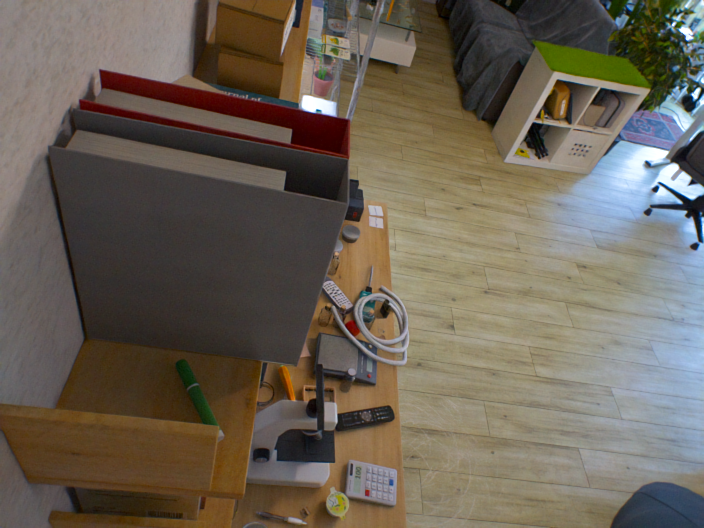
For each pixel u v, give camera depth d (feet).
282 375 5.304
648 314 11.288
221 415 2.277
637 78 12.879
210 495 2.099
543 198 13.263
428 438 8.104
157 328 2.298
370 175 12.156
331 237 1.889
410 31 14.954
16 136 1.453
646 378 10.046
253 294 2.126
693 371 10.478
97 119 1.784
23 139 1.495
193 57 3.826
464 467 7.935
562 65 12.265
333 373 5.465
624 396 9.620
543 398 9.143
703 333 11.310
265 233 1.875
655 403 9.690
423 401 8.515
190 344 2.387
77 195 1.752
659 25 12.954
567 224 12.767
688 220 14.229
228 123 1.977
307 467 4.706
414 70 16.201
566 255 11.954
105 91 1.922
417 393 8.587
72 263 1.995
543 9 16.406
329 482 4.816
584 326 10.572
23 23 1.396
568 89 12.710
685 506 7.271
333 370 5.485
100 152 1.708
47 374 1.992
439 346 9.339
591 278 11.627
